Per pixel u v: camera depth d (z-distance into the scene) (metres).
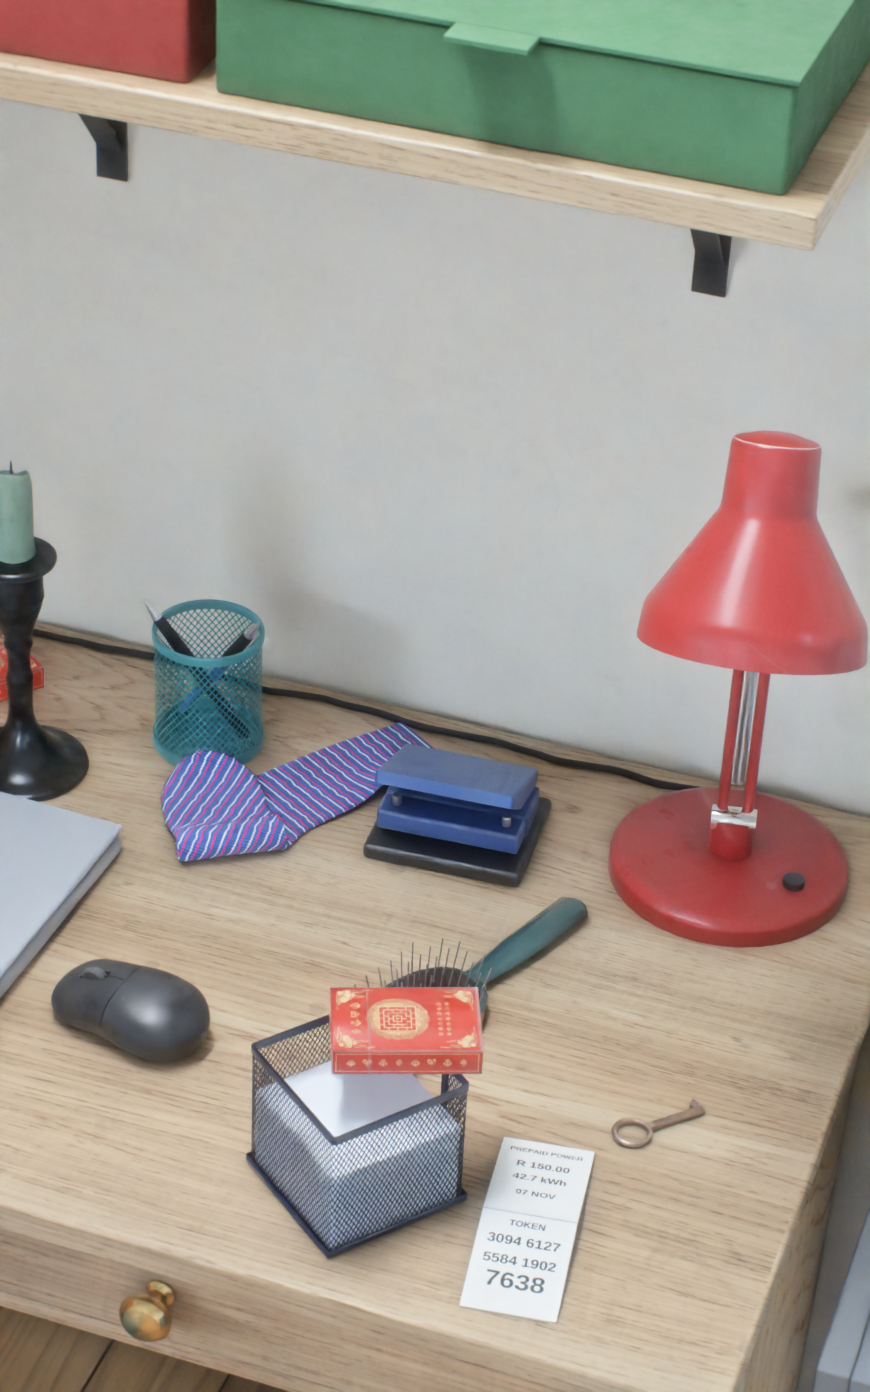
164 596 2.302
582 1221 1.814
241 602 2.281
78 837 2.068
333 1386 1.847
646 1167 1.857
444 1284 1.765
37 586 2.081
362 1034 1.774
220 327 2.158
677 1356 1.726
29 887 2.019
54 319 2.202
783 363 2.025
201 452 2.221
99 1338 2.736
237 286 2.135
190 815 2.128
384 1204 1.781
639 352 2.056
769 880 2.074
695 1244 1.803
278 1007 1.967
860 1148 2.362
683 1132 1.885
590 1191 1.836
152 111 1.745
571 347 2.072
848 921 2.074
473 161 1.694
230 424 2.199
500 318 2.078
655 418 2.079
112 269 2.162
